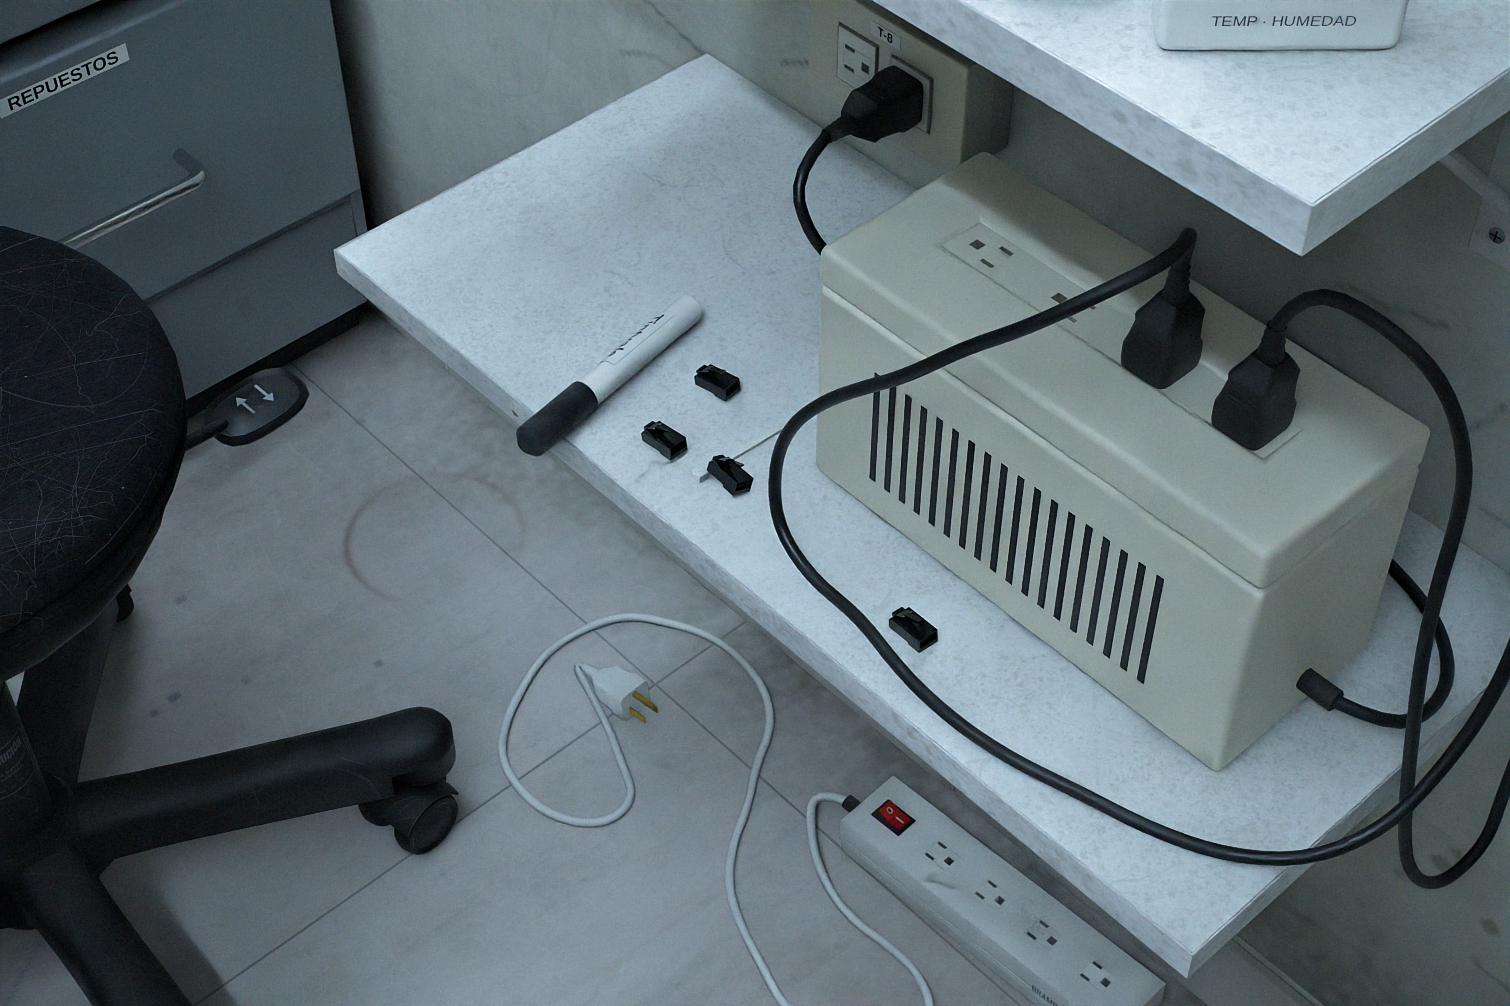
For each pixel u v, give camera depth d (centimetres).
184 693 166.5
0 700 132.8
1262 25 64.8
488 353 118.6
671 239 125.1
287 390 136.9
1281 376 90.3
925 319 98.0
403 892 154.3
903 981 149.4
